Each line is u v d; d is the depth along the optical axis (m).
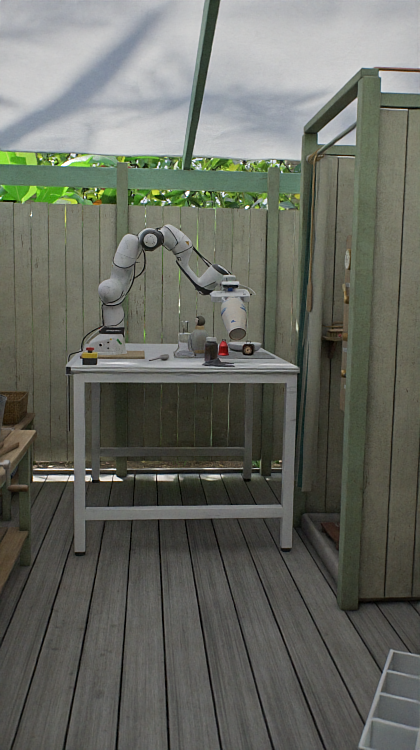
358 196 2.696
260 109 4.076
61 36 3.216
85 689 2.303
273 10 3.052
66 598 2.964
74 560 3.373
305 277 3.700
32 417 4.579
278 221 4.761
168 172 4.751
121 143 4.640
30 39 3.250
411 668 2.164
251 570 3.291
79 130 4.378
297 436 3.744
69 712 2.182
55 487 4.571
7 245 4.632
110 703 2.229
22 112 4.105
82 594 3.005
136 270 4.721
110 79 3.677
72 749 2.005
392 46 3.300
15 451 2.862
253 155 4.881
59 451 4.826
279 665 2.469
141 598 2.977
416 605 2.957
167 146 4.741
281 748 2.025
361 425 2.805
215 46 3.410
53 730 2.089
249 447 4.760
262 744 2.042
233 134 4.492
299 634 2.692
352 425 2.802
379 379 2.813
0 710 2.182
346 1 2.932
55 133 4.454
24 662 2.460
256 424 4.918
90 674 2.391
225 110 4.126
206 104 4.077
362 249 2.720
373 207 2.704
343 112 4.076
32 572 3.225
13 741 2.052
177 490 4.551
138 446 4.868
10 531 3.260
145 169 4.736
